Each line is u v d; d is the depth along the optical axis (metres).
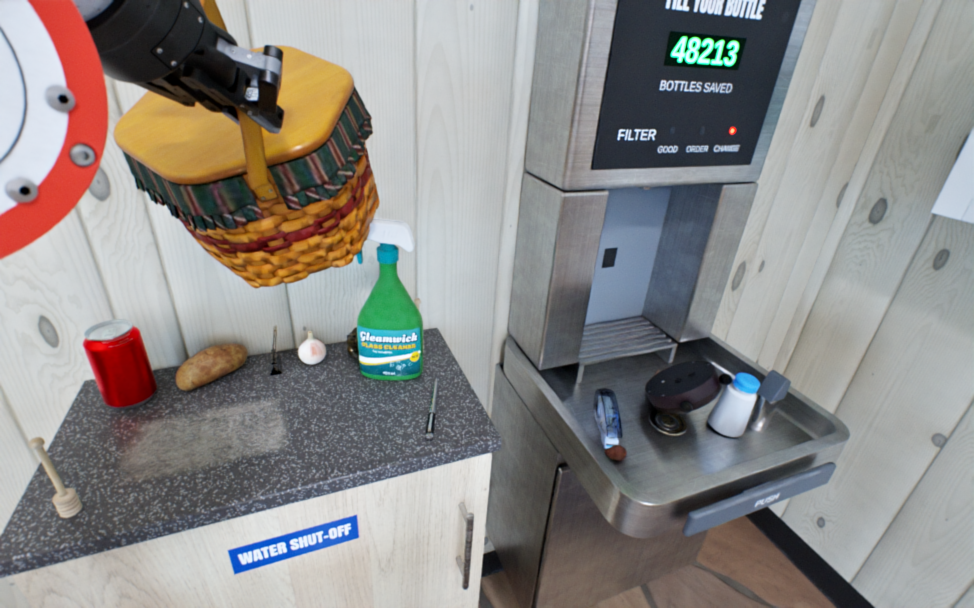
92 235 0.667
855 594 1.329
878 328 1.204
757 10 0.722
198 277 0.744
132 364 0.668
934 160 1.056
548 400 0.832
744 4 0.709
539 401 0.866
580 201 0.763
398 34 0.696
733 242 0.940
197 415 0.691
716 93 0.762
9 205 0.104
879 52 1.061
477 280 0.938
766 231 1.190
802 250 1.279
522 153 0.852
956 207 0.896
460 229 0.874
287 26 0.643
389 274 0.714
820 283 1.322
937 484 1.123
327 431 0.677
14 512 0.537
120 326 0.674
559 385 0.946
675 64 0.711
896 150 1.120
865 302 1.220
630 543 1.032
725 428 0.837
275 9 0.630
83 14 0.220
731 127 0.805
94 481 0.580
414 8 0.692
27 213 0.108
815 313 1.343
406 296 0.737
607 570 1.049
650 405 0.907
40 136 0.107
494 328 1.011
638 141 0.749
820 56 1.004
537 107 0.786
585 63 0.664
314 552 0.655
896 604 1.237
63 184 0.113
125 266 0.700
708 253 0.928
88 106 0.114
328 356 0.839
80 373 0.743
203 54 0.283
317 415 0.705
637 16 0.657
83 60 0.111
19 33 0.099
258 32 0.634
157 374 0.768
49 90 0.106
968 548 1.083
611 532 0.981
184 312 0.759
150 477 0.590
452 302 0.939
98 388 0.730
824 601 1.395
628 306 1.093
